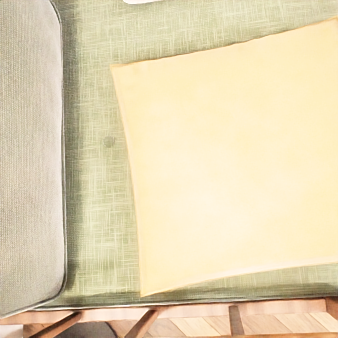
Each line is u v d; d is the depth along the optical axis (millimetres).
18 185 502
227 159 512
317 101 516
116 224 644
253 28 668
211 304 733
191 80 552
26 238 505
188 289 610
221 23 680
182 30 690
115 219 646
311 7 661
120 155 668
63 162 649
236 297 601
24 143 526
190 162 519
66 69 711
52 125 604
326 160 499
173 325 1022
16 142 509
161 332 1023
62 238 613
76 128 687
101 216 651
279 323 984
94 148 676
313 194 494
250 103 525
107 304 628
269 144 509
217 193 504
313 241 493
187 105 541
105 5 719
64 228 627
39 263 533
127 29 706
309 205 491
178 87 554
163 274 534
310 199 492
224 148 517
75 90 702
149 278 543
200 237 506
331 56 540
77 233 651
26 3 580
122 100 600
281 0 669
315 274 585
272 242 491
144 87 573
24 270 499
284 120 512
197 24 687
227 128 522
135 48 700
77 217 656
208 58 564
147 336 1027
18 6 556
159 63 581
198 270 522
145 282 550
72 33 722
